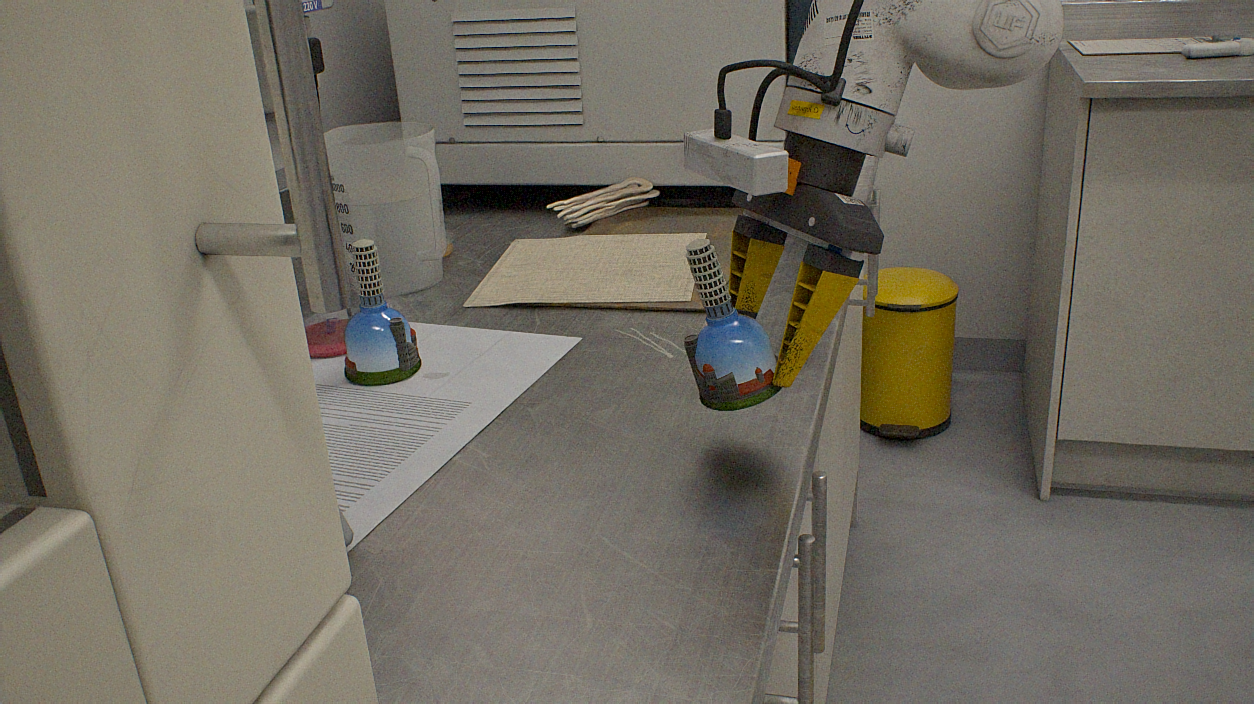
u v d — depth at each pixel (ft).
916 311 8.314
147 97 0.953
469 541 2.141
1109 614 6.532
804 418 2.555
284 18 0.914
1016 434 8.725
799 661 2.623
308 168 0.963
